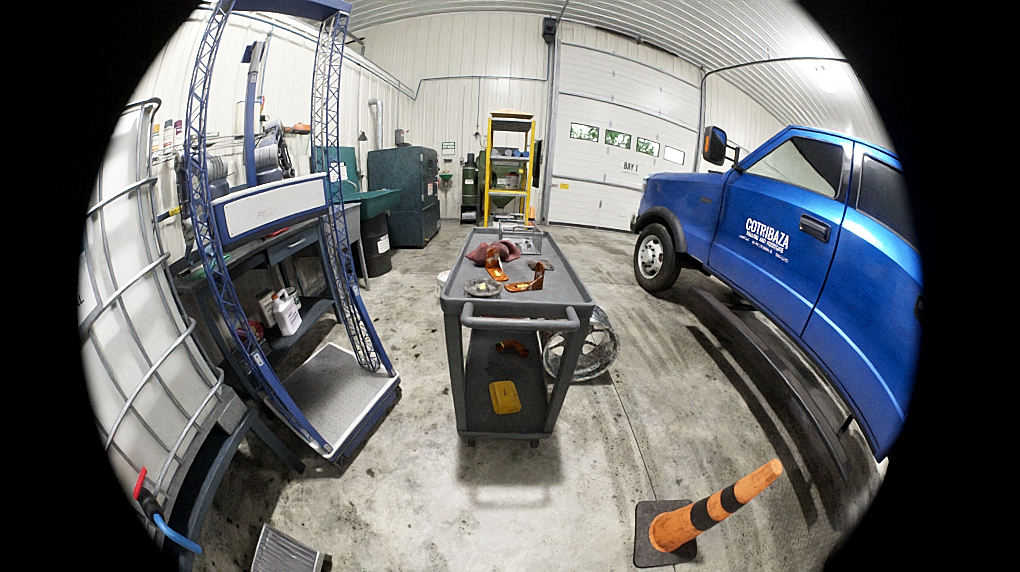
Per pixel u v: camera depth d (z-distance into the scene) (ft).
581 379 4.805
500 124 6.275
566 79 12.042
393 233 11.000
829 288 1.810
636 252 9.367
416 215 10.596
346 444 2.839
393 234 11.025
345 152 7.338
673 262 7.211
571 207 16.758
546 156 15.116
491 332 5.269
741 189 3.934
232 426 1.522
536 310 2.074
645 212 8.454
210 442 1.241
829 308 1.813
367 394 3.543
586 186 15.931
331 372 3.821
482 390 3.896
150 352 0.607
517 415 3.498
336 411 3.148
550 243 3.940
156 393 0.593
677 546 1.693
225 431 1.423
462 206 16.201
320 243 4.874
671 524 1.829
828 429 1.245
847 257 1.296
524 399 3.770
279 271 5.352
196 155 1.223
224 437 1.400
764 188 3.233
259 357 1.836
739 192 4.029
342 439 2.767
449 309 2.073
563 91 12.413
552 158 15.022
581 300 2.348
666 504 2.397
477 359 4.529
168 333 0.867
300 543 1.368
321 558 1.351
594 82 11.983
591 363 4.930
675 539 1.657
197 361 1.233
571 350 2.340
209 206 1.067
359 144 7.925
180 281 1.763
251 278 4.335
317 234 4.678
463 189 15.226
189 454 0.770
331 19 1.235
